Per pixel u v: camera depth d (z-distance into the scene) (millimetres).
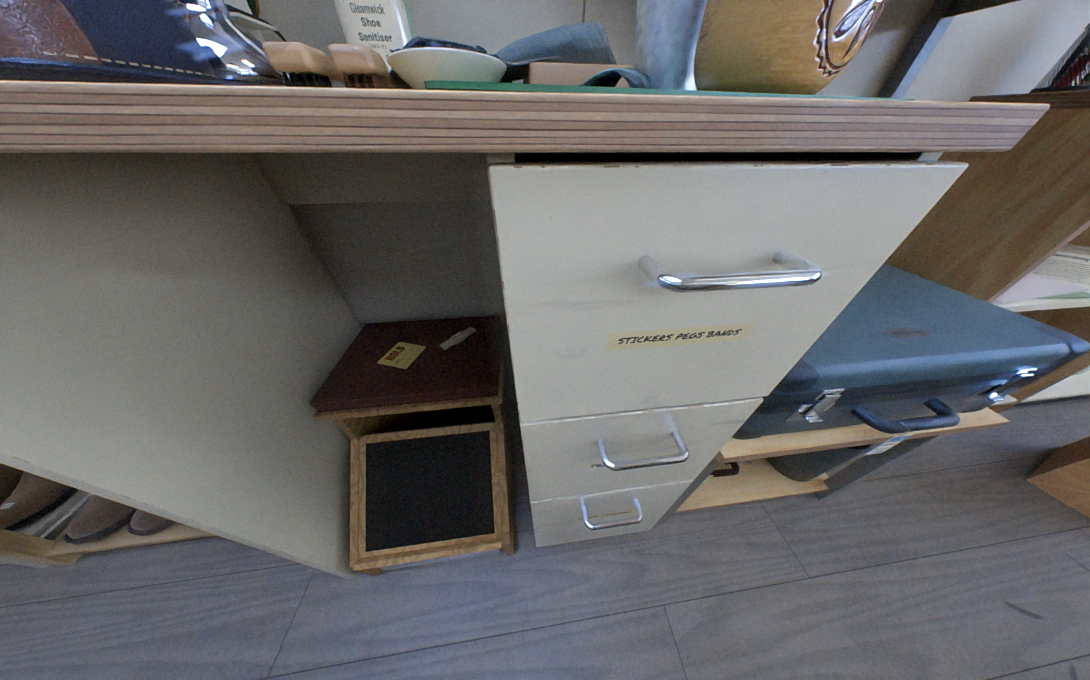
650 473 413
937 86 545
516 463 847
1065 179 463
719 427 340
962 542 697
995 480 820
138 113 99
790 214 164
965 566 659
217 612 587
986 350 373
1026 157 497
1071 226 461
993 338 394
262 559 658
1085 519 740
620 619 584
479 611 591
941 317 436
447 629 570
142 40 152
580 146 122
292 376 502
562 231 153
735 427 346
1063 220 467
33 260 244
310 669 527
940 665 538
